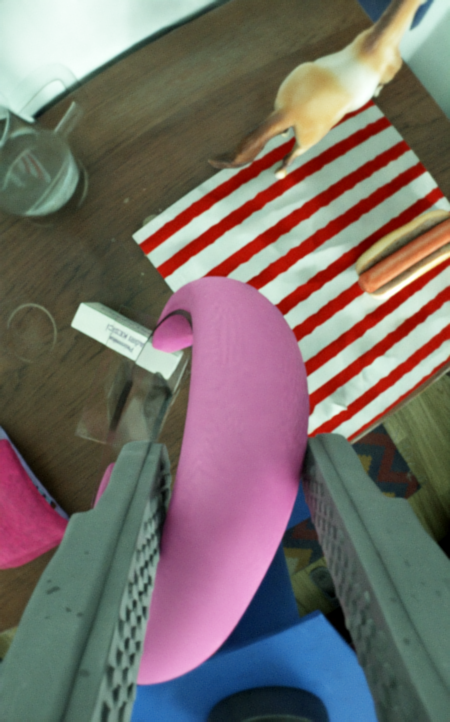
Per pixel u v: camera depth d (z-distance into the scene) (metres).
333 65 0.240
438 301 0.385
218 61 0.354
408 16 0.221
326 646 0.415
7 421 0.396
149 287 0.382
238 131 0.365
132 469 0.088
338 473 0.084
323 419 0.397
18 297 0.381
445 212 0.339
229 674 0.419
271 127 0.262
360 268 0.349
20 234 0.374
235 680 0.421
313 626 0.410
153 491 0.084
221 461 0.083
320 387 0.393
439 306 0.385
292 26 0.348
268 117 0.267
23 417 0.396
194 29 0.348
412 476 1.307
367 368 0.392
